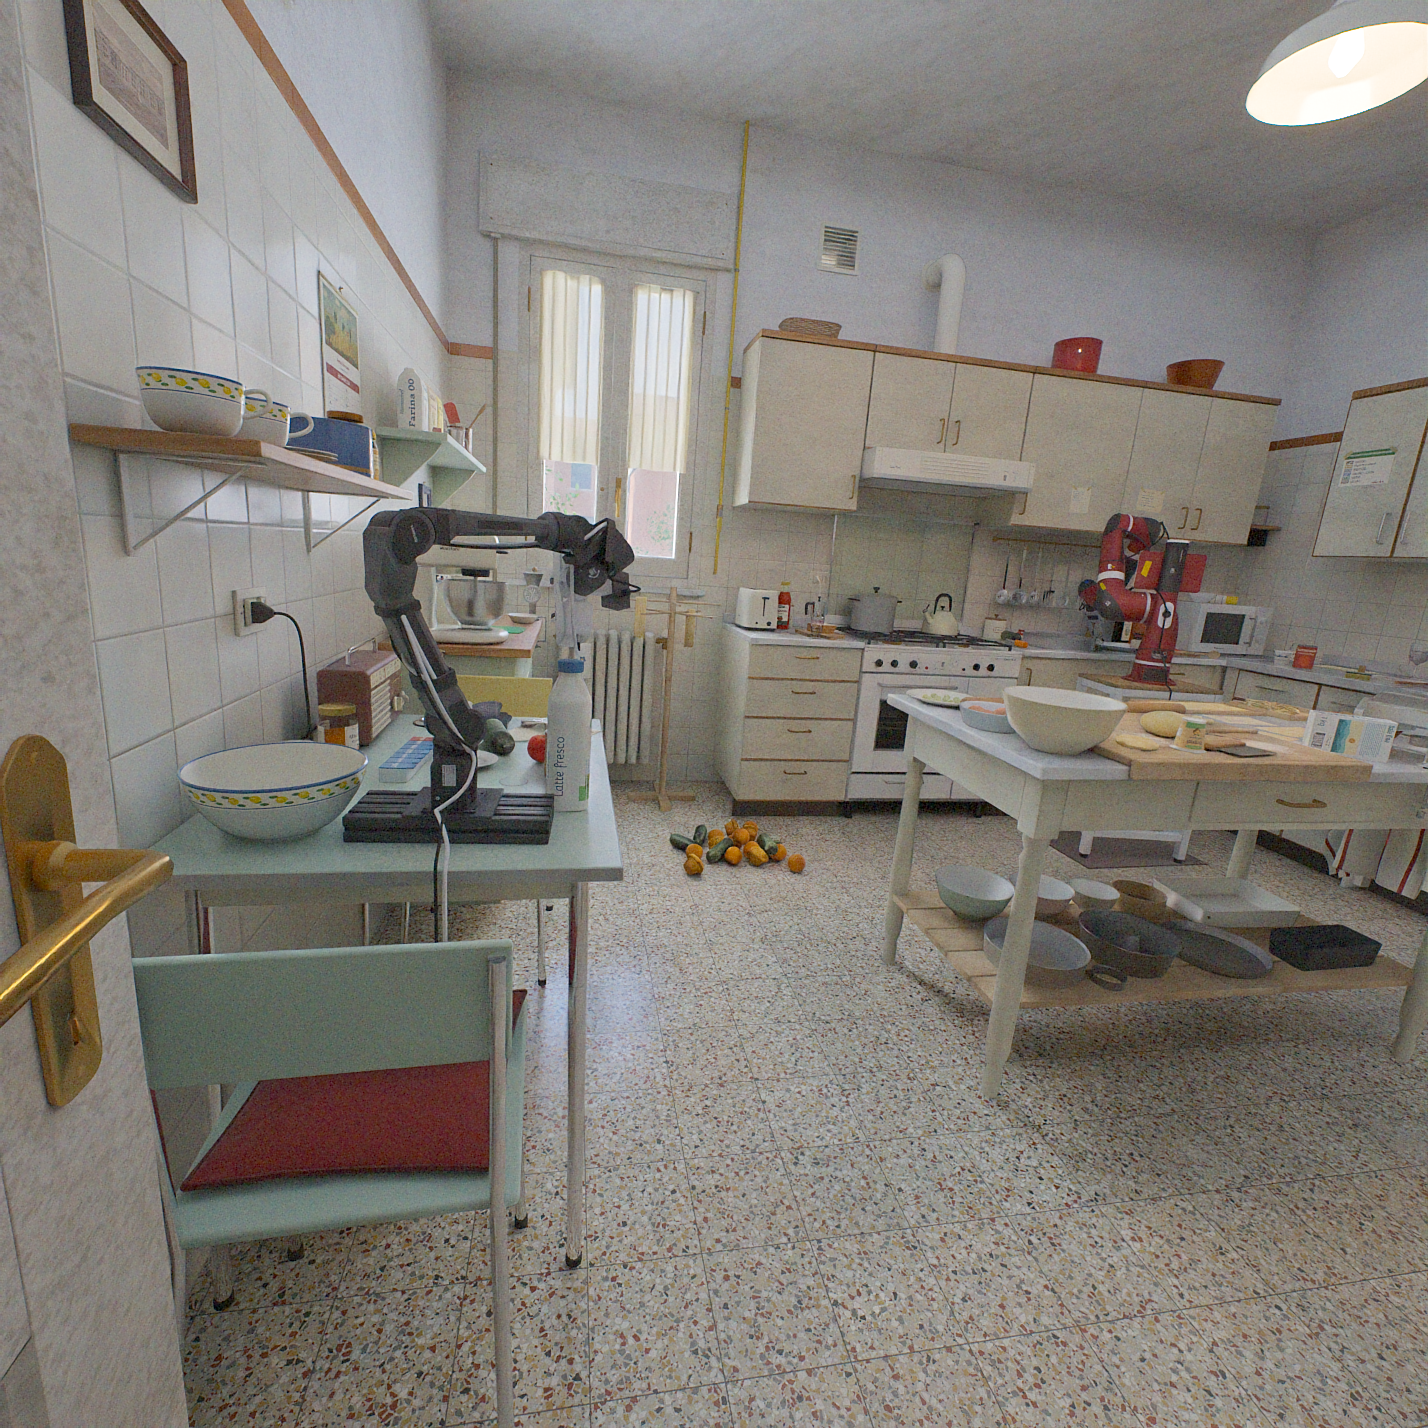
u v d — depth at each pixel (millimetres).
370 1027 713
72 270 800
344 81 1691
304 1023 697
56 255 775
